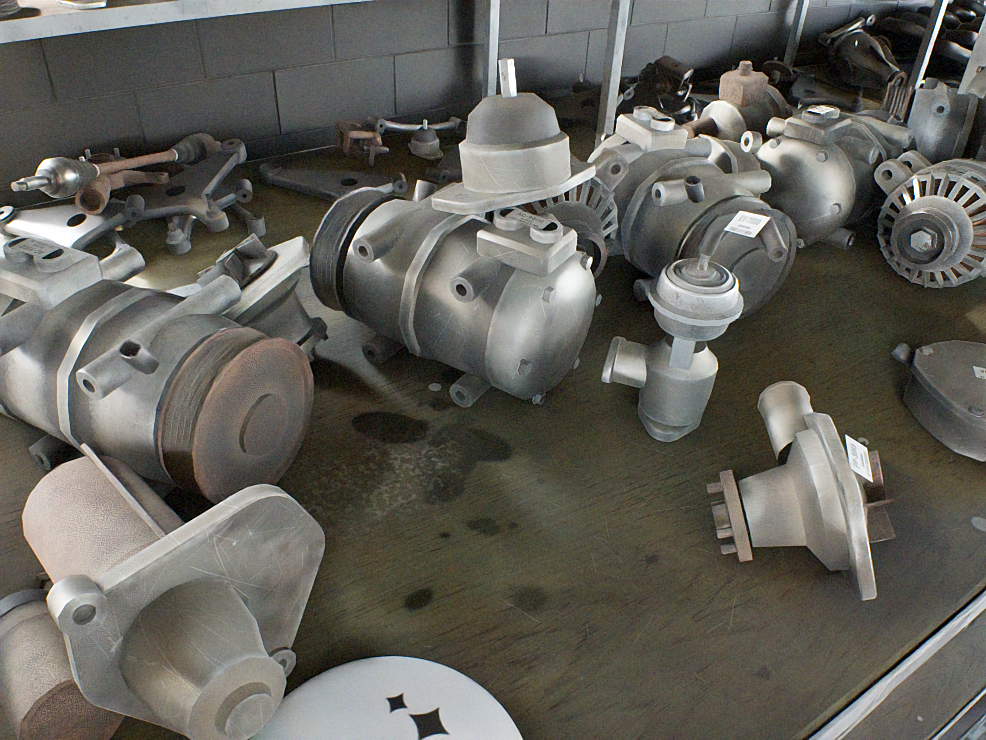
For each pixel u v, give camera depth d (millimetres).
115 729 375
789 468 480
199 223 1972
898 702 1041
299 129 2377
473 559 495
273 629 406
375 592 471
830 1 3413
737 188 694
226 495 486
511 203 574
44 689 346
